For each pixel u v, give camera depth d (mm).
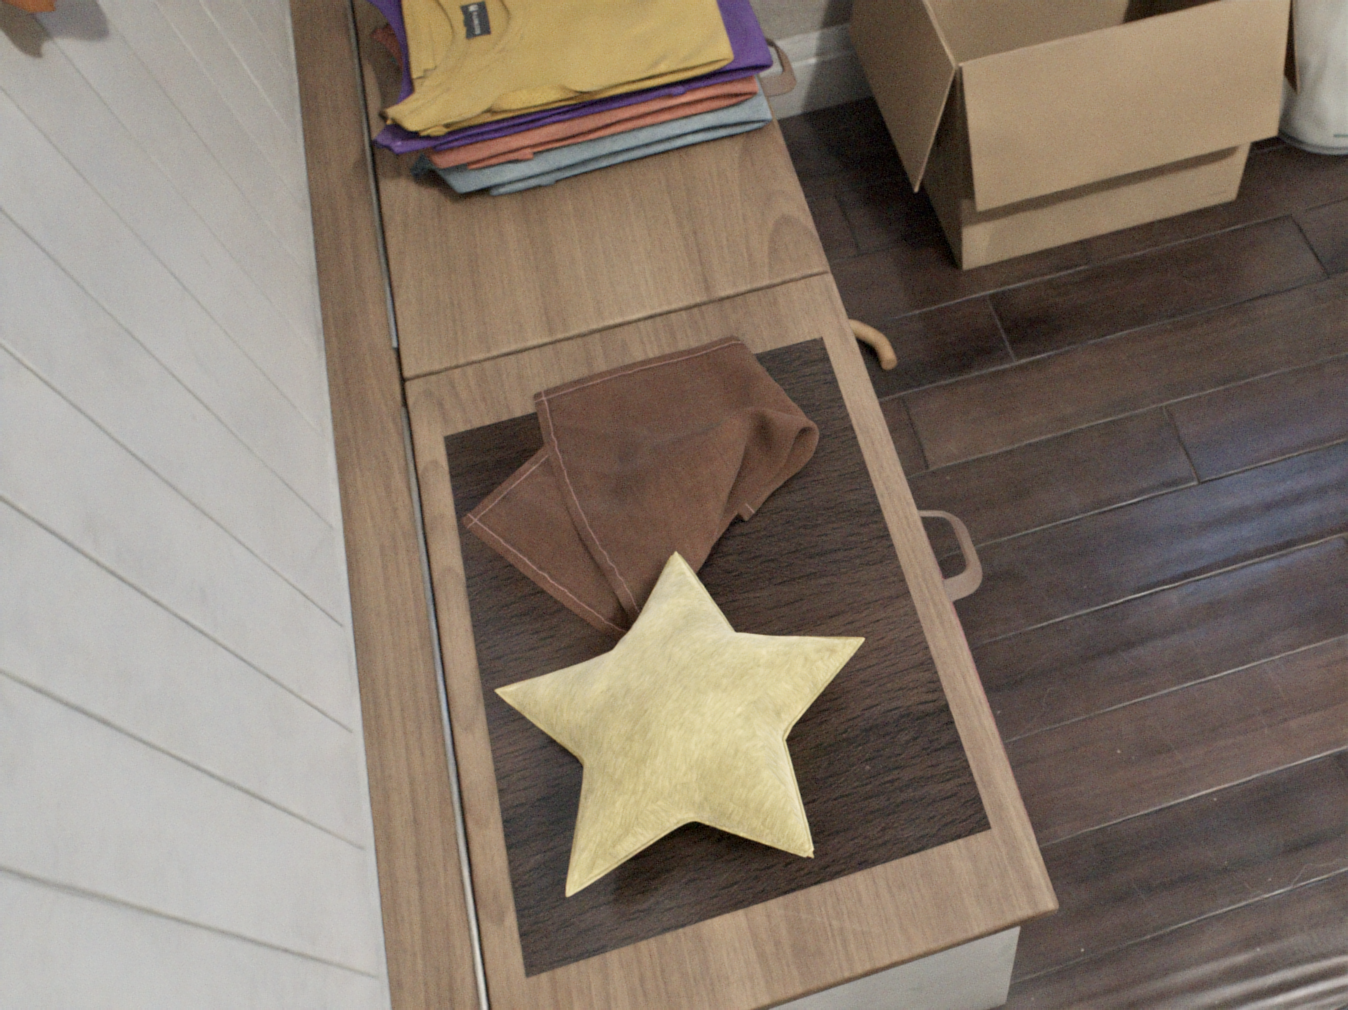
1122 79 1252
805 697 665
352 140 940
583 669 650
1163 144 1320
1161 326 1426
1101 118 1276
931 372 1402
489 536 770
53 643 458
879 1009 840
